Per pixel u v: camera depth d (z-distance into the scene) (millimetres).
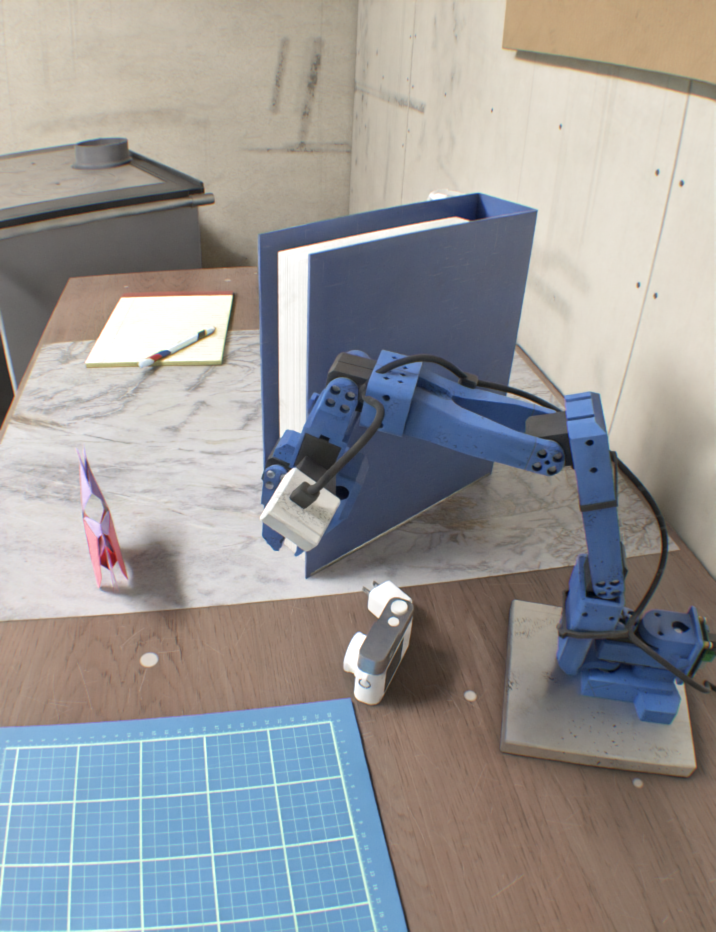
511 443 414
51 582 635
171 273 1356
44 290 1402
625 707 524
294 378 562
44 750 482
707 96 658
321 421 431
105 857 417
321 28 2224
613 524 430
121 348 1041
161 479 780
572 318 1040
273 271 541
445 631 612
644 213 819
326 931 387
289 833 445
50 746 486
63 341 1080
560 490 796
